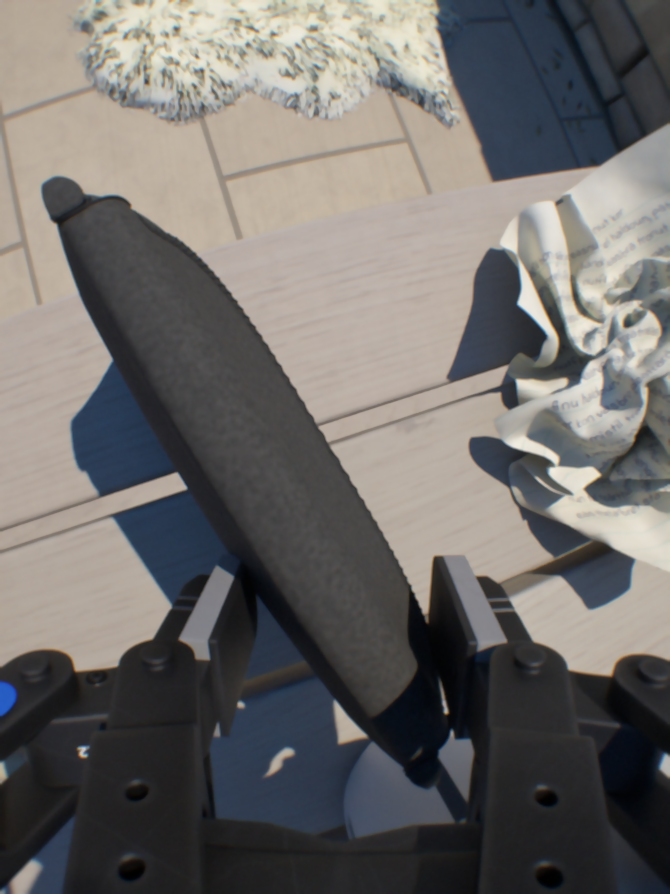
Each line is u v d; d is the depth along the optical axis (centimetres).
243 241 18.2
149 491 64.2
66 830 17.4
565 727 5.7
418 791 14.5
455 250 19.4
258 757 18.5
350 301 18.8
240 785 18.4
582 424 16.7
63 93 89.2
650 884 5.8
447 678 9.4
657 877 5.9
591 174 19.2
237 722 18.4
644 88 91.9
